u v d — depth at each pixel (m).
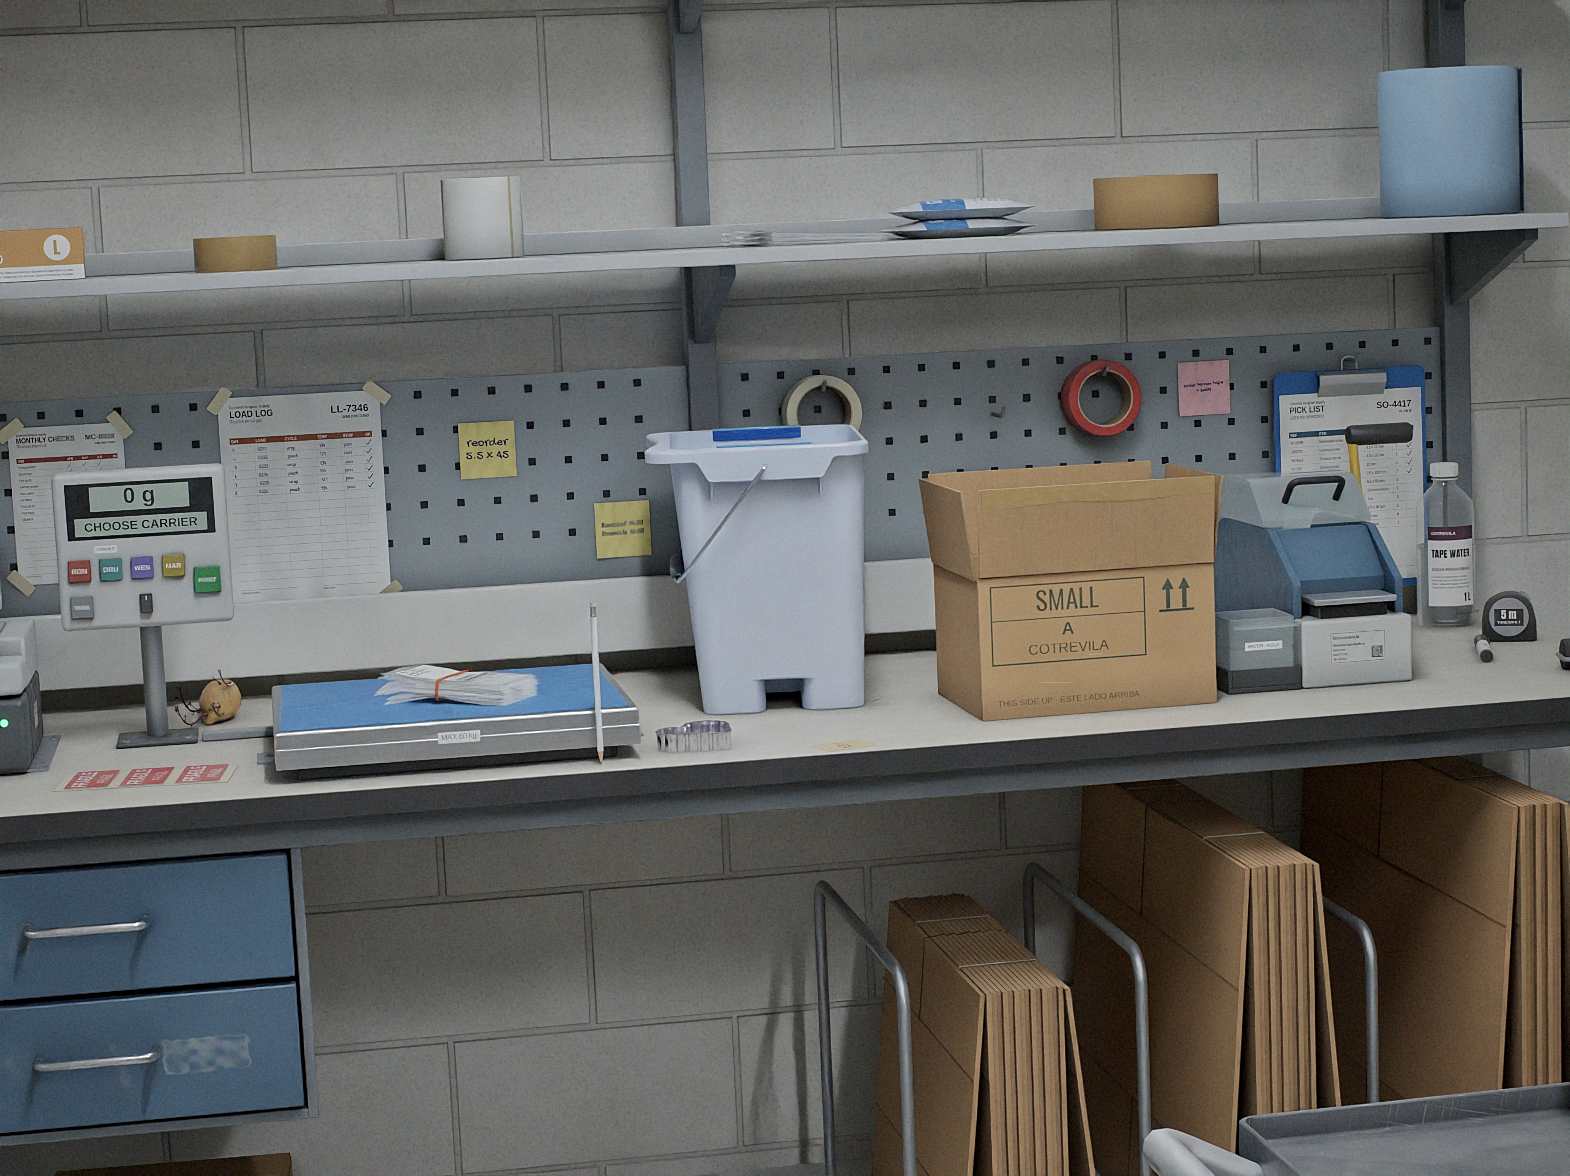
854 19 4.054
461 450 3.976
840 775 3.390
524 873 4.115
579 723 3.382
